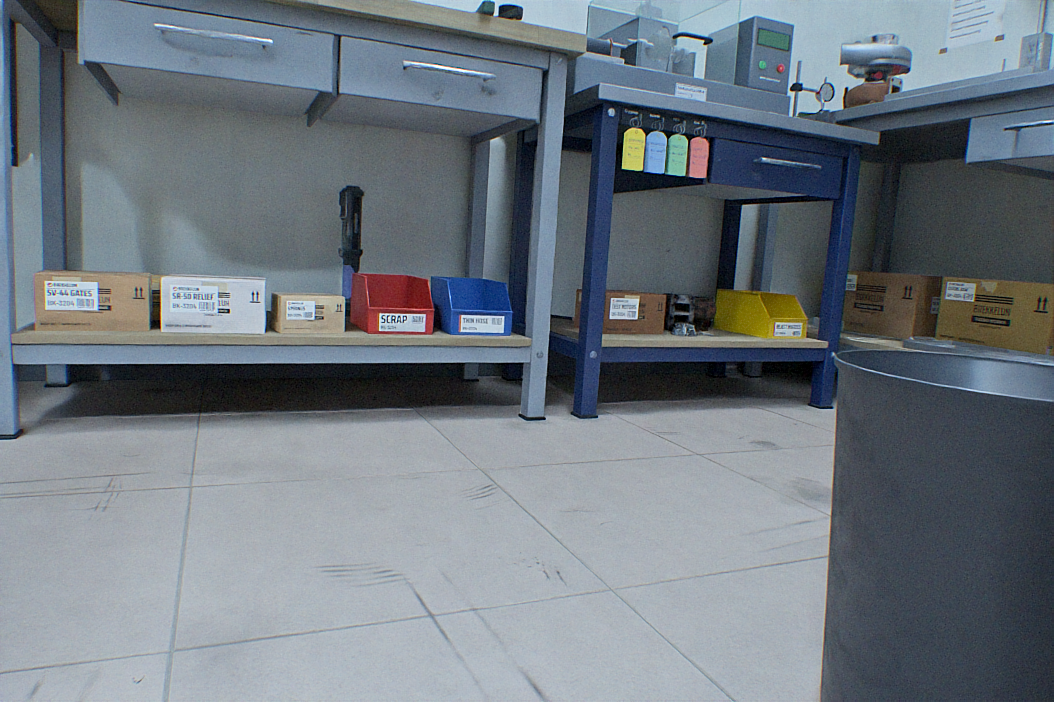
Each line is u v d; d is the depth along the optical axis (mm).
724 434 1712
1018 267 2353
